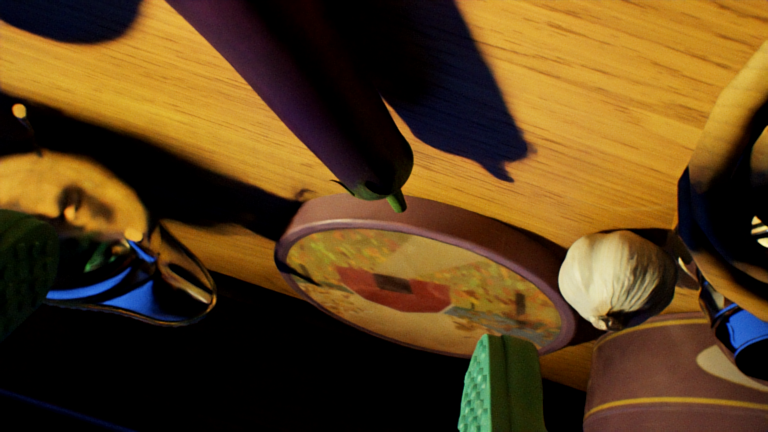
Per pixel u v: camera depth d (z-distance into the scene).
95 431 0.514
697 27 0.196
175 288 0.380
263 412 0.477
